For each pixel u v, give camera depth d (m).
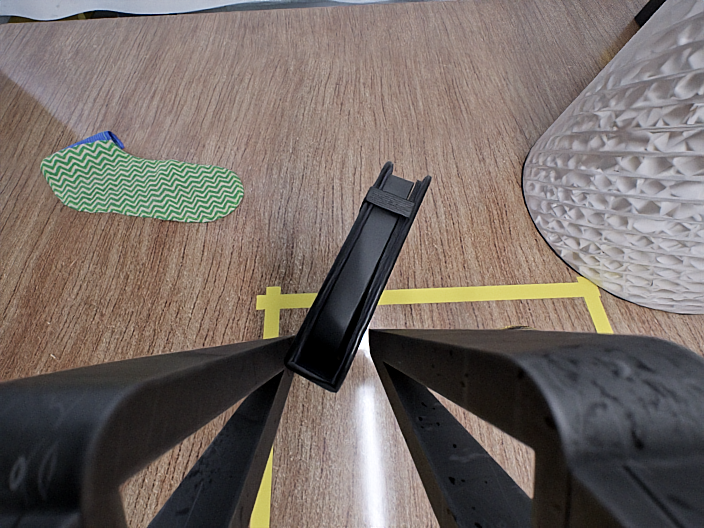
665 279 0.188
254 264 0.246
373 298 0.076
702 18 0.135
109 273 0.246
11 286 0.243
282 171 0.283
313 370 0.077
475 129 0.298
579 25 0.359
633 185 0.171
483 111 0.307
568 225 0.221
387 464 0.190
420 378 0.054
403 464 0.189
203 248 0.253
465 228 0.255
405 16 0.374
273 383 0.076
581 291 0.230
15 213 0.271
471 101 0.313
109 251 0.254
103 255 0.252
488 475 0.050
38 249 0.256
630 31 0.352
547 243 0.246
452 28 0.362
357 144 0.294
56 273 0.247
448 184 0.273
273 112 0.314
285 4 1.324
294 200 0.270
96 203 0.271
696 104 0.137
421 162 0.283
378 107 0.313
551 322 0.222
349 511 0.181
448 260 0.243
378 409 0.202
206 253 0.251
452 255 0.245
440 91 0.320
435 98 0.316
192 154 0.294
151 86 0.334
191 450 0.195
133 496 0.186
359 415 0.201
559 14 0.368
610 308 0.225
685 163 0.146
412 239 0.252
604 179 0.186
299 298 0.233
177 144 0.299
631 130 0.166
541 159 0.246
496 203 0.264
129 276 0.244
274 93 0.325
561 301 0.228
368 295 0.079
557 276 0.236
